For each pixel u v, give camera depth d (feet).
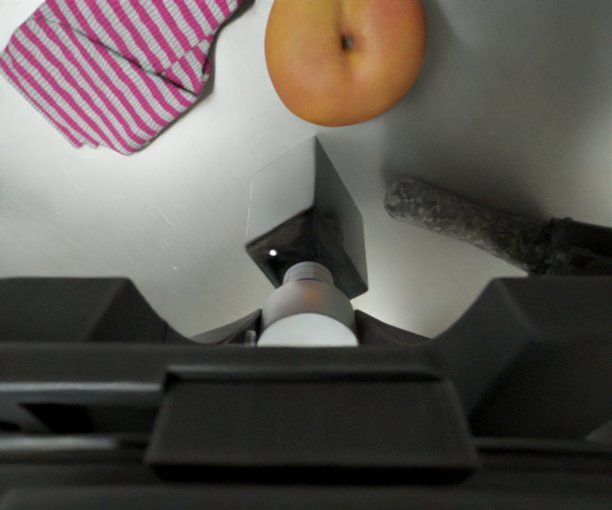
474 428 0.174
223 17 0.692
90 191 0.940
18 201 0.962
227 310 1.144
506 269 1.030
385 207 0.865
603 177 0.880
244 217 0.967
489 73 0.766
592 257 0.635
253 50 0.757
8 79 0.786
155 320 0.176
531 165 0.868
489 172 0.881
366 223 0.966
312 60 0.557
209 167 0.896
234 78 0.787
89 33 0.710
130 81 0.740
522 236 0.835
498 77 0.770
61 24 0.709
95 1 0.687
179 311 1.152
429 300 1.099
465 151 0.855
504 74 0.767
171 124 0.843
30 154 0.892
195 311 1.150
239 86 0.795
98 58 0.722
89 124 0.810
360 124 0.830
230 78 0.787
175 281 1.089
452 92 0.788
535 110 0.803
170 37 0.713
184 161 0.890
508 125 0.821
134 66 0.725
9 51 0.749
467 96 0.791
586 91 0.781
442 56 0.752
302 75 0.570
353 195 0.924
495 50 0.744
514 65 0.757
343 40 0.571
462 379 0.176
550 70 0.761
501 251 0.863
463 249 0.999
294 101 0.615
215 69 0.778
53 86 0.769
